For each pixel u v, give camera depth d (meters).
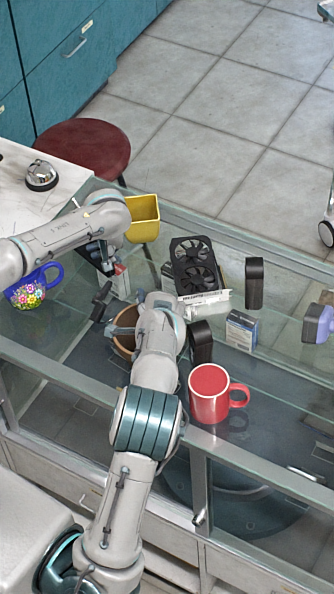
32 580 1.340
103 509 1.276
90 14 3.590
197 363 1.857
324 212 3.303
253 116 3.838
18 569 1.304
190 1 4.404
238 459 1.777
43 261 1.520
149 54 4.151
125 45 4.044
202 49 4.153
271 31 4.213
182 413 1.260
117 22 3.908
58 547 1.354
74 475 2.275
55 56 3.479
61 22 3.427
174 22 4.299
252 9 4.334
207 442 1.805
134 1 3.967
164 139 3.778
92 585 1.302
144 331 1.520
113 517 1.268
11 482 1.392
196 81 4.007
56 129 2.855
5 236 2.176
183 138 3.775
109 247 1.790
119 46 4.001
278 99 3.900
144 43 4.207
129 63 4.117
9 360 1.976
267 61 4.071
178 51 4.153
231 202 3.528
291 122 3.802
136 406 1.224
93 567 1.289
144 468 1.244
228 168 3.648
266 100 3.900
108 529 1.265
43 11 3.298
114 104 3.939
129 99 3.955
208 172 3.640
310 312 1.881
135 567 1.313
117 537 1.274
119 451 1.266
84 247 2.080
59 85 3.581
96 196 1.646
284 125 3.792
